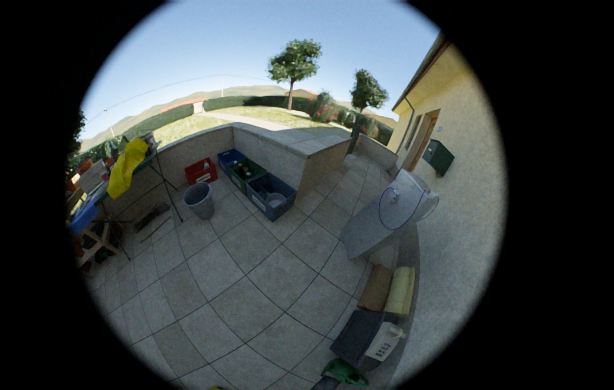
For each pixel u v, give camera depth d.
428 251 0.375
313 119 6.696
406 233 0.875
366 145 3.090
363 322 0.283
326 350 0.232
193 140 1.043
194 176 1.062
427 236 0.476
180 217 0.824
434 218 0.463
